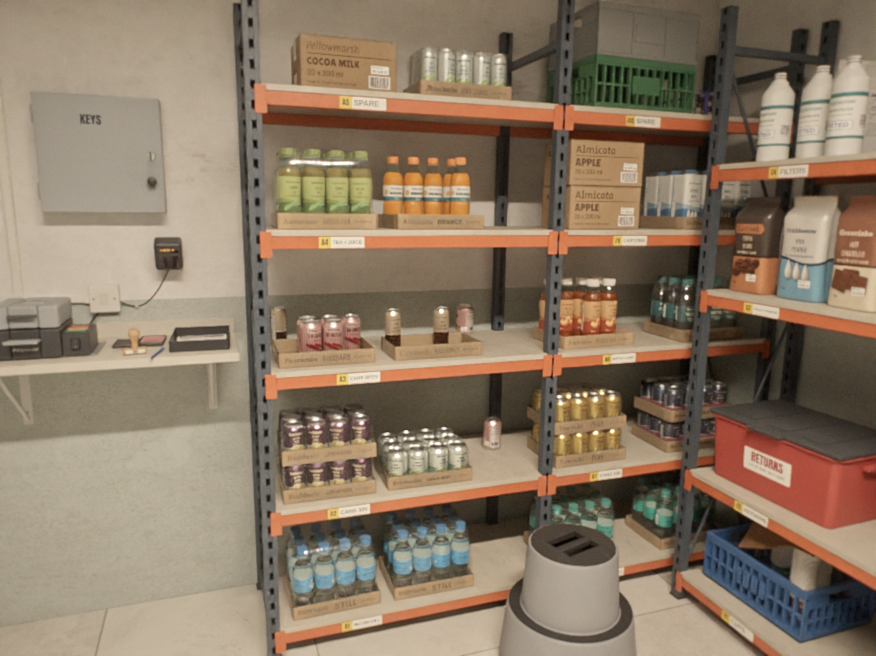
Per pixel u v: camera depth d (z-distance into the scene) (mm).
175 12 1998
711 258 2118
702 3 2597
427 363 1979
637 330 2546
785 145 1955
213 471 2288
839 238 1737
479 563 2361
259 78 1680
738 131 2206
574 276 2627
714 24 2632
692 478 2241
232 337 2119
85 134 1910
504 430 2648
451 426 2565
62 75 1931
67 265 2024
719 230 2250
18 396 2044
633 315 2755
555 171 2005
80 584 2208
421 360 2000
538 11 2379
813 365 2293
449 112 1865
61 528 2156
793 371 2327
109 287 2047
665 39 2129
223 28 2049
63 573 2183
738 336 2406
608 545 1928
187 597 2321
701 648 2081
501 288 2508
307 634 2012
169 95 2033
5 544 2108
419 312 2435
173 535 2282
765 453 1998
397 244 1884
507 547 2475
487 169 2423
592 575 1814
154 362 1823
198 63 2044
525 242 2018
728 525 2717
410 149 2314
